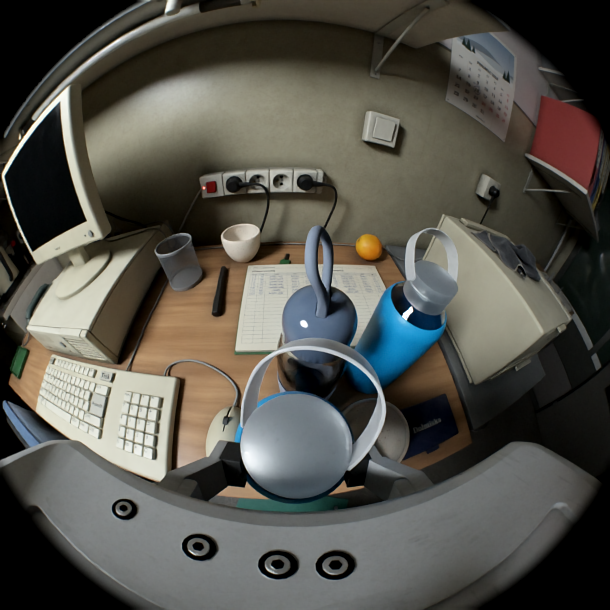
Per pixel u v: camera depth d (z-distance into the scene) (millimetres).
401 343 162
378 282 418
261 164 398
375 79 228
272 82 238
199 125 289
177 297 364
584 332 385
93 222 179
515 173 336
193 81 192
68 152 74
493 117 213
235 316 344
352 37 136
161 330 309
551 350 712
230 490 166
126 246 322
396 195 479
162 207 429
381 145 369
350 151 385
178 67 146
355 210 517
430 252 427
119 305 262
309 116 314
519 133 207
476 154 335
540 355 824
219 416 210
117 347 249
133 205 394
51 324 165
